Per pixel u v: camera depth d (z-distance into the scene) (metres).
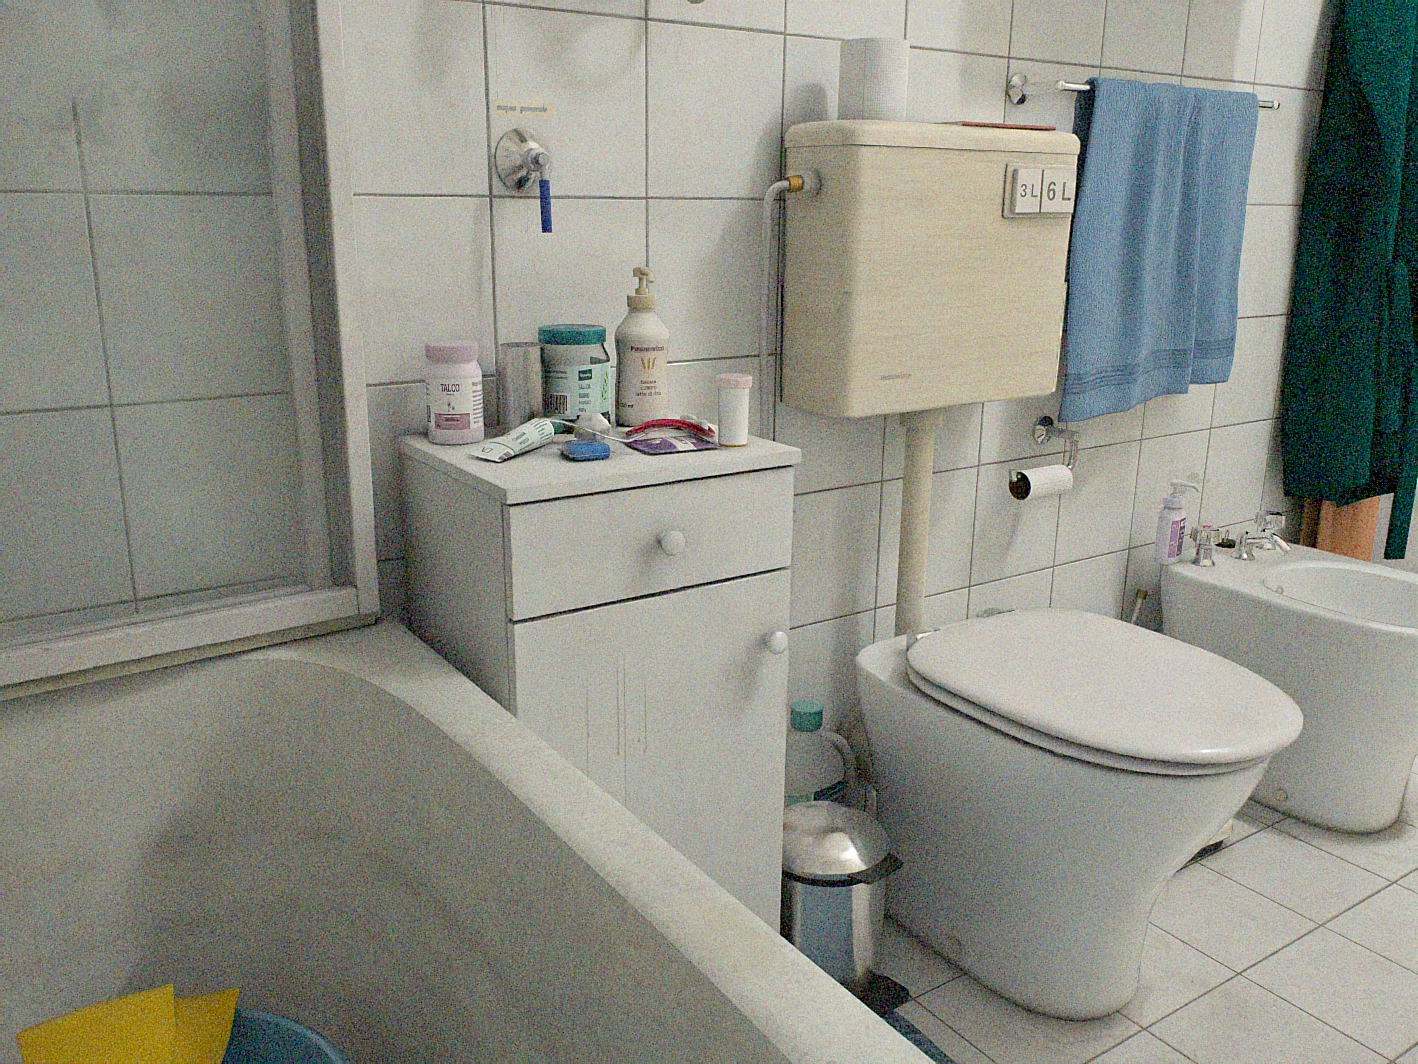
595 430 1.279
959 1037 1.490
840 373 1.503
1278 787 2.041
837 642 1.799
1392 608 2.066
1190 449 2.197
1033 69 1.756
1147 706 1.361
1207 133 1.883
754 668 1.328
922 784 1.575
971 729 1.431
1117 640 1.565
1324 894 1.808
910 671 1.537
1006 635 1.576
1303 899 1.794
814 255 1.505
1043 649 1.529
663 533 1.214
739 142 1.500
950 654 1.515
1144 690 1.403
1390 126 2.038
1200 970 1.625
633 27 1.384
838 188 1.448
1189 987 1.590
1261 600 1.936
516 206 1.354
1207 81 1.984
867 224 1.457
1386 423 2.192
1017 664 1.480
